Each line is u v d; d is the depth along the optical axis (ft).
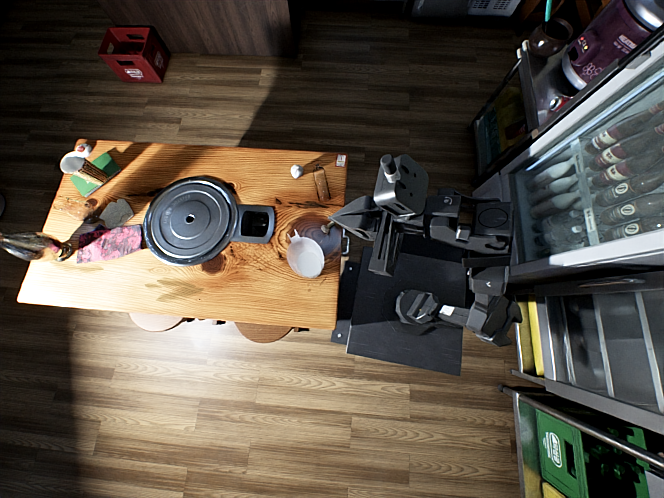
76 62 6.712
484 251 0.842
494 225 0.787
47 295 2.746
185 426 4.476
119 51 6.318
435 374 4.621
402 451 4.323
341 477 4.242
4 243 2.302
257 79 6.433
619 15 2.980
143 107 6.278
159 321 3.548
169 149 3.192
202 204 2.970
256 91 6.336
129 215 2.957
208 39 6.255
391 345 2.833
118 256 2.812
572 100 3.126
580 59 3.392
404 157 0.673
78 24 7.082
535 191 4.092
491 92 6.206
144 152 3.188
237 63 6.583
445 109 6.098
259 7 5.479
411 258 3.081
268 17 5.663
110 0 5.533
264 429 4.445
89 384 4.676
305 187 3.021
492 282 0.903
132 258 2.836
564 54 3.753
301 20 6.938
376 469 4.263
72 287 2.764
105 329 4.926
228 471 4.291
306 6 7.075
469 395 4.523
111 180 3.095
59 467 4.340
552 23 3.794
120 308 2.696
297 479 4.246
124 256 2.843
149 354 4.795
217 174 3.088
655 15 2.708
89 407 4.577
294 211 2.945
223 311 2.670
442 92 6.229
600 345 3.332
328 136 5.958
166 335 4.878
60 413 4.558
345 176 3.050
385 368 4.663
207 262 2.809
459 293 2.965
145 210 2.983
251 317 2.650
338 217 1.124
